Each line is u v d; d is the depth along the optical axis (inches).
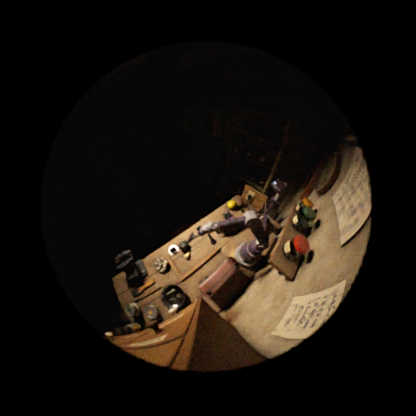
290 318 2.72
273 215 55.82
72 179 46.07
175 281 19.62
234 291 18.11
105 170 83.39
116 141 111.92
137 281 18.08
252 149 53.29
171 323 4.63
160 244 59.52
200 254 24.87
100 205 52.57
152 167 144.37
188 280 20.04
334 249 3.82
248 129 47.35
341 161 5.55
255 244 18.25
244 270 21.63
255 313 7.40
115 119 100.31
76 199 38.13
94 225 57.22
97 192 47.15
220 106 47.27
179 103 71.47
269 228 30.42
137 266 20.23
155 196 92.75
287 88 12.72
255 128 43.89
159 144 135.04
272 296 8.07
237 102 40.01
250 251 19.09
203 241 27.57
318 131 18.76
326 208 8.55
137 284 17.71
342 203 4.49
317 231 8.62
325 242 5.79
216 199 91.02
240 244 25.05
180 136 102.94
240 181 73.99
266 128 39.29
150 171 133.94
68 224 23.11
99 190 47.78
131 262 18.65
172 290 17.30
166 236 63.93
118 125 144.65
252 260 19.66
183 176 114.61
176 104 75.04
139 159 183.14
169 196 93.06
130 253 19.42
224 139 64.44
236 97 37.90
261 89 23.85
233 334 4.09
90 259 32.83
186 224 71.43
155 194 94.94
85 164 57.91
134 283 17.52
